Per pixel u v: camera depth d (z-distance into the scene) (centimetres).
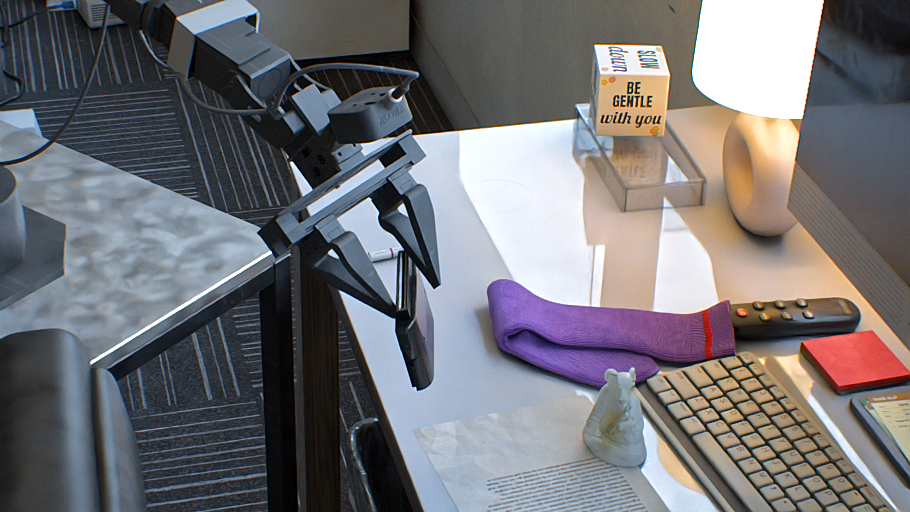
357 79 387.3
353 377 289.5
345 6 379.1
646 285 175.0
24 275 169.4
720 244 182.2
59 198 184.3
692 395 156.7
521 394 158.5
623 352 162.8
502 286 168.6
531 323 163.1
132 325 163.9
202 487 264.0
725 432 152.3
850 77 155.6
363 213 186.1
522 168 195.6
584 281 175.4
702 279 176.2
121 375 163.0
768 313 167.4
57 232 176.5
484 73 340.0
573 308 169.4
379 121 124.8
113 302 167.3
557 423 154.8
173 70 137.3
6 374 123.3
